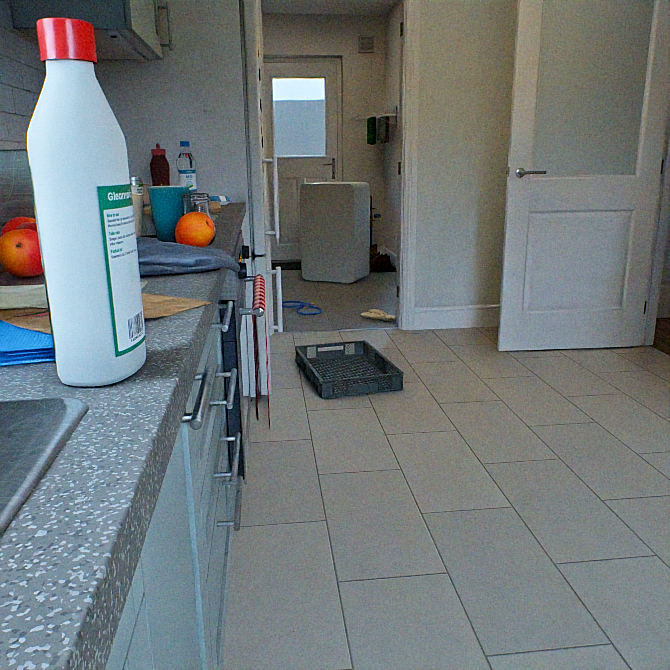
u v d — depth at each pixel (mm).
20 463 358
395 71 6058
